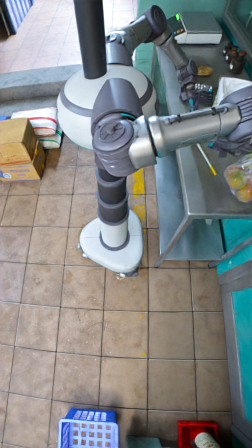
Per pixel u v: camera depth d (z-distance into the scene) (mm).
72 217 1720
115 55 452
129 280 1481
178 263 1489
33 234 1696
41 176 1896
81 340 1354
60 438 980
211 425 1040
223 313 1310
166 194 1467
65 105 450
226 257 1200
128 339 1328
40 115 1836
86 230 1374
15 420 1187
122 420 1140
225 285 1312
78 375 1268
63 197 1802
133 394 1193
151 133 346
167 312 1367
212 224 1346
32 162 1688
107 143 360
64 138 2082
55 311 1446
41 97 2179
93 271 1533
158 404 1155
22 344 1375
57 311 1445
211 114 327
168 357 1256
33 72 2159
